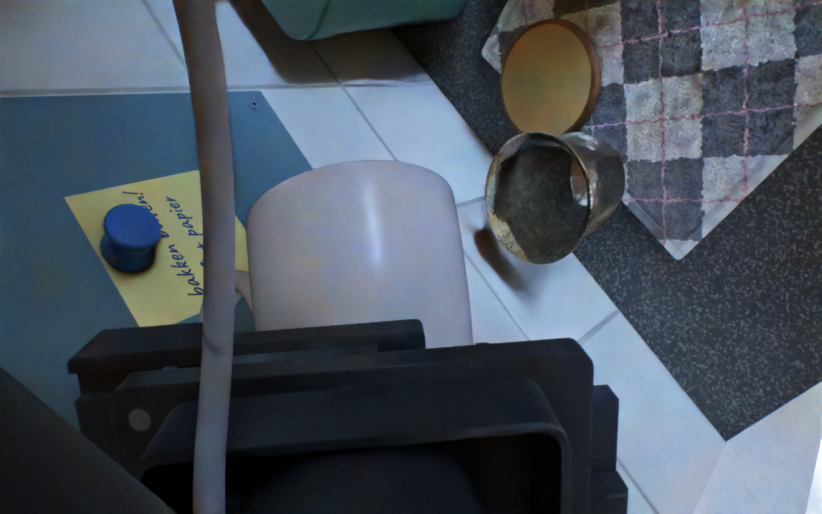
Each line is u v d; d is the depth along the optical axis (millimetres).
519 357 120
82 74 325
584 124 456
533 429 104
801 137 368
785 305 395
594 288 476
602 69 444
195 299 266
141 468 103
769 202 390
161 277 264
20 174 259
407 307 176
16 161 262
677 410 430
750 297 409
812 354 390
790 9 359
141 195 286
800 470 486
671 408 427
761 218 395
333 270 176
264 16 468
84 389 139
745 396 424
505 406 110
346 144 418
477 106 532
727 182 401
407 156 451
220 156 80
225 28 428
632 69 429
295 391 120
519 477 127
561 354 120
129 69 348
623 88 436
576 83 446
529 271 441
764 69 374
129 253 251
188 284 269
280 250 185
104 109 309
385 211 183
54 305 231
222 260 85
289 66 442
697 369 443
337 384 120
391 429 105
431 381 121
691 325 440
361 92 475
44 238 246
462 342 190
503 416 106
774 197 388
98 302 241
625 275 468
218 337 87
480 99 529
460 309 192
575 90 447
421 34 560
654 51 417
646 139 432
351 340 136
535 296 424
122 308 245
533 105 474
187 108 343
